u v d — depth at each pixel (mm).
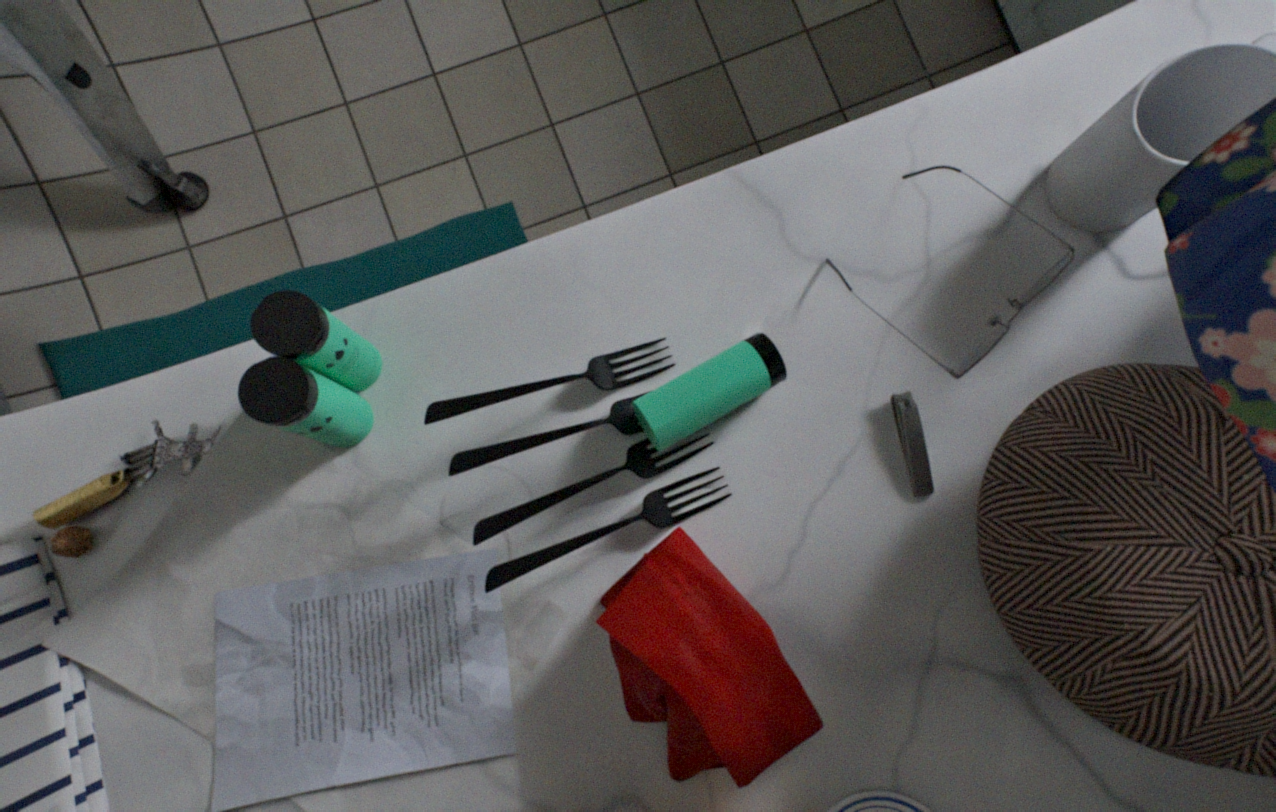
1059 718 549
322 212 1579
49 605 557
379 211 1580
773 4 1656
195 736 549
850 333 597
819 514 573
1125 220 588
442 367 593
